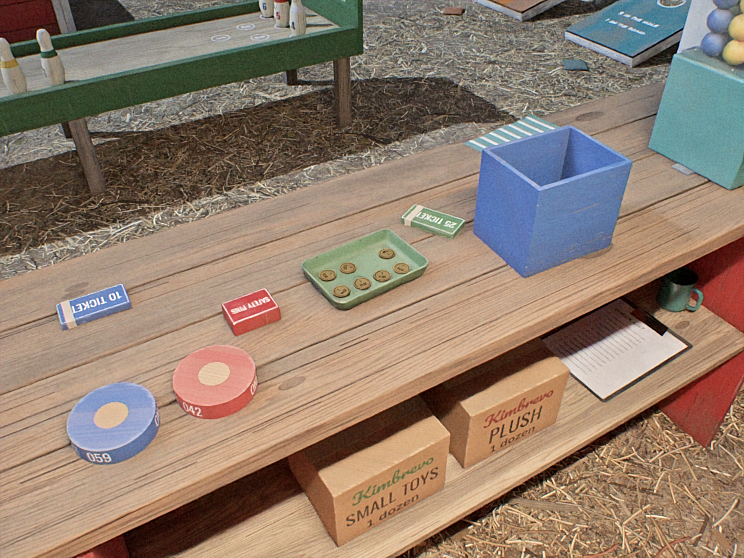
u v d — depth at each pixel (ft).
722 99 3.744
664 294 5.326
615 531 5.327
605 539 5.274
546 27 15.200
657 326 5.182
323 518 3.858
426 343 2.922
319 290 3.181
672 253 3.428
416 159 4.241
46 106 8.469
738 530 5.310
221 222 3.692
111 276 3.318
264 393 2.702
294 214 3.748
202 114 11.630
